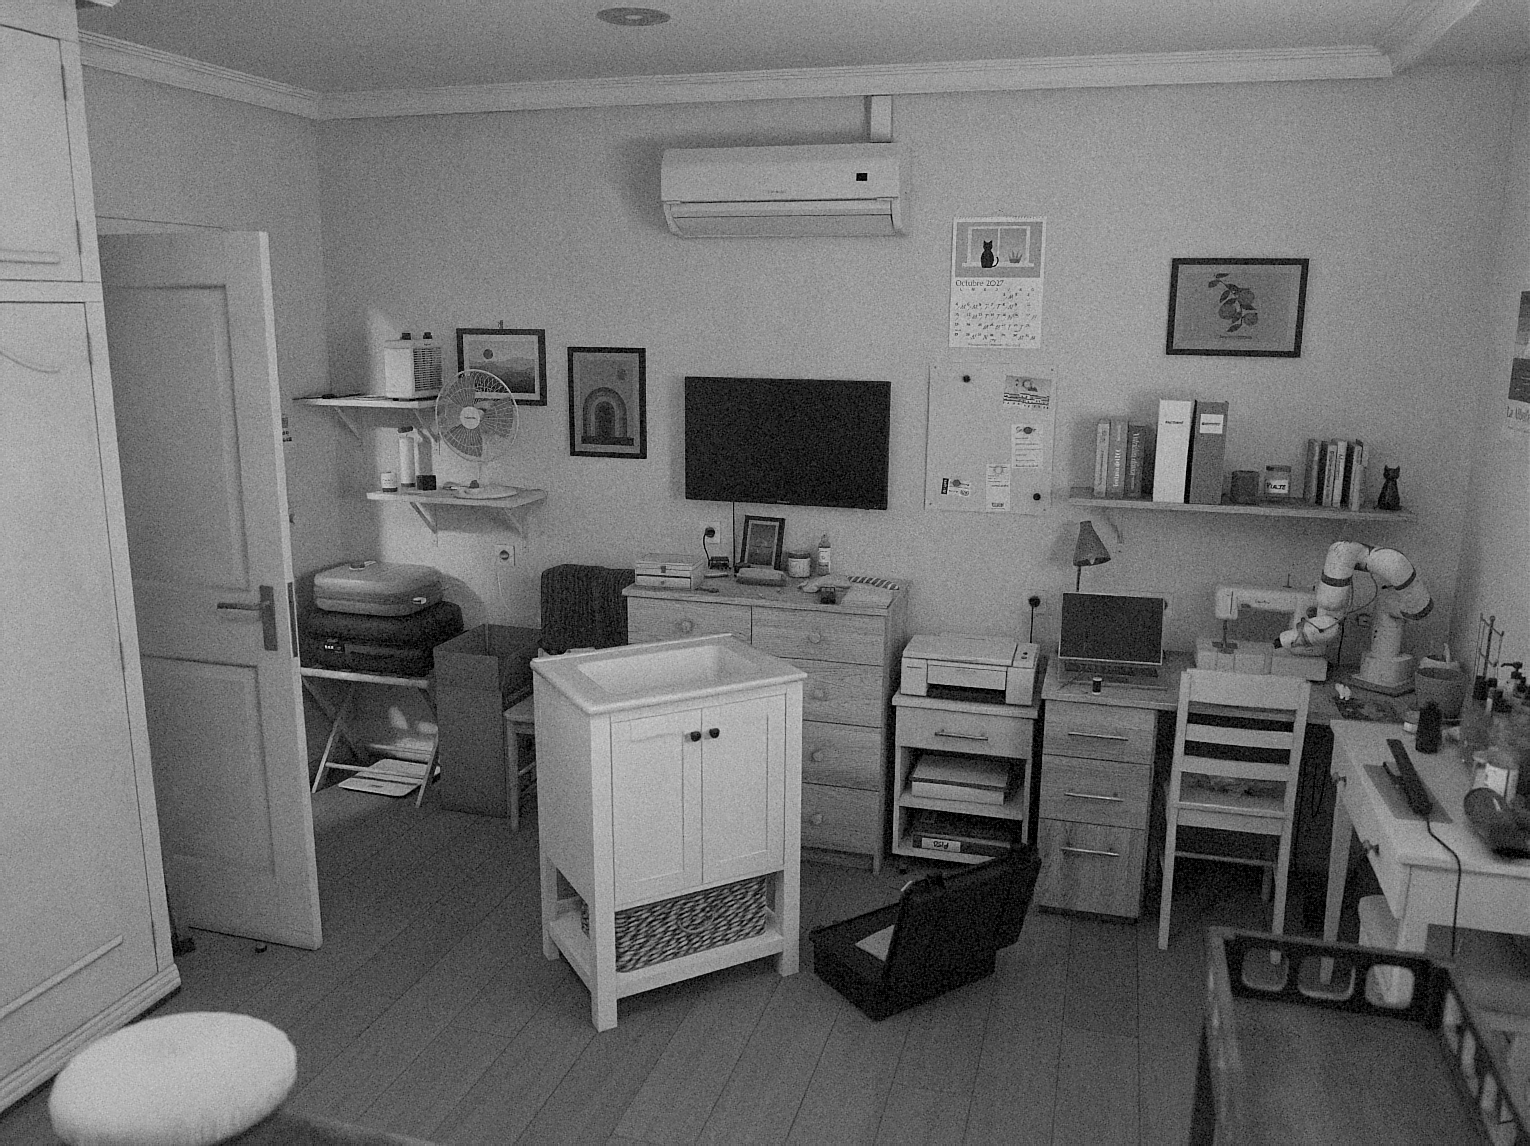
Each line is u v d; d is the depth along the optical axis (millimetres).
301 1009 3143
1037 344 3880
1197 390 3777
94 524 2859
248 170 4133
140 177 3678
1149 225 3721
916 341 3993
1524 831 2473
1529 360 3128
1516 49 3188
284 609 3214
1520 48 3175
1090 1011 3172
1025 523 4011
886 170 3707
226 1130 1739
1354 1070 1902
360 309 4553
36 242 2650
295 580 4525
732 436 4143
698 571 4008
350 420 4662
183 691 3374
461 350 4445
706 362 4211
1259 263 3636
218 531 3230
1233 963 2104
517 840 4171
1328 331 3638
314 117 4370
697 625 3918
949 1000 3220
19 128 2587
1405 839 2474
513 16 3146
